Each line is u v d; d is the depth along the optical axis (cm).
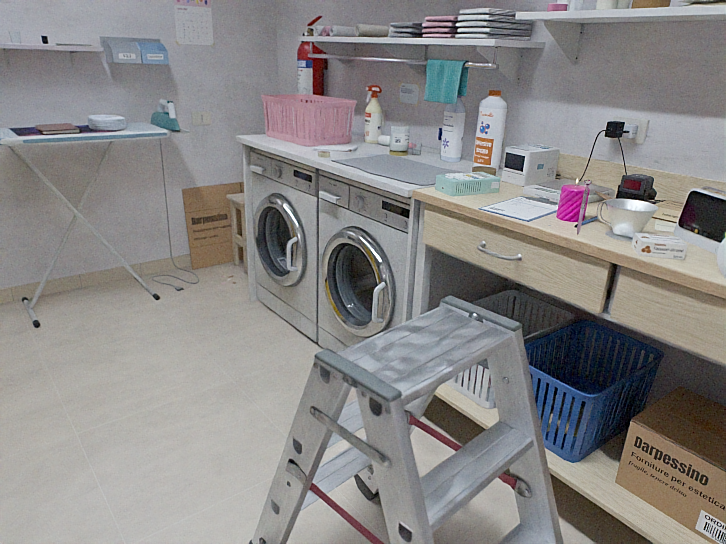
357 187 212.0
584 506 176.2
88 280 316.9
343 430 105.5
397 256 201.1
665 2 152.1
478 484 109.4
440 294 207.4
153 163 319.2
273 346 261.8
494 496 178.5
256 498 174.1
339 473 144.5
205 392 225.6
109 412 211.5
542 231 143.7
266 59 340.7
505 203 165.9
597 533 166.5
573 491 182.0
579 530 167.3
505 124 220.6
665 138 174.4
